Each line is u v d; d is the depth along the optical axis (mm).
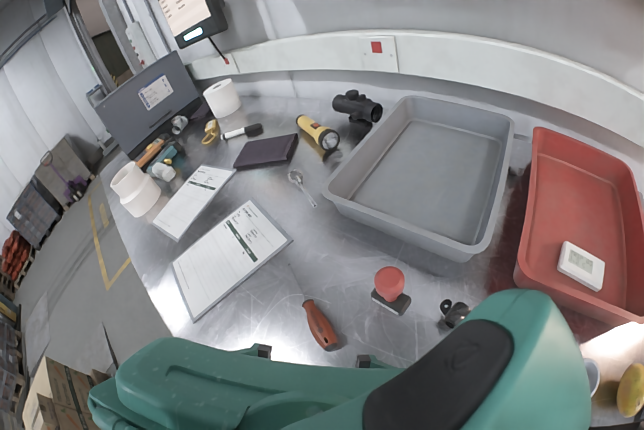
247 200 513
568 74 270
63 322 1509
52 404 429
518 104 422
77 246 2317
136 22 1004
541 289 240
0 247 2225
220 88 795
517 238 322
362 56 522
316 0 511
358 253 380
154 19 899
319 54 593
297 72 752
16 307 1762
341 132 601
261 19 646
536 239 306
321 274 371
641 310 133
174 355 106
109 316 1478
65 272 2041
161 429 58
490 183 396
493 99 456
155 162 700
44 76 2482
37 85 2405
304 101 772
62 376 669
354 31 511
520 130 460
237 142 701
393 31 453
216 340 330
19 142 2425
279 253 413
